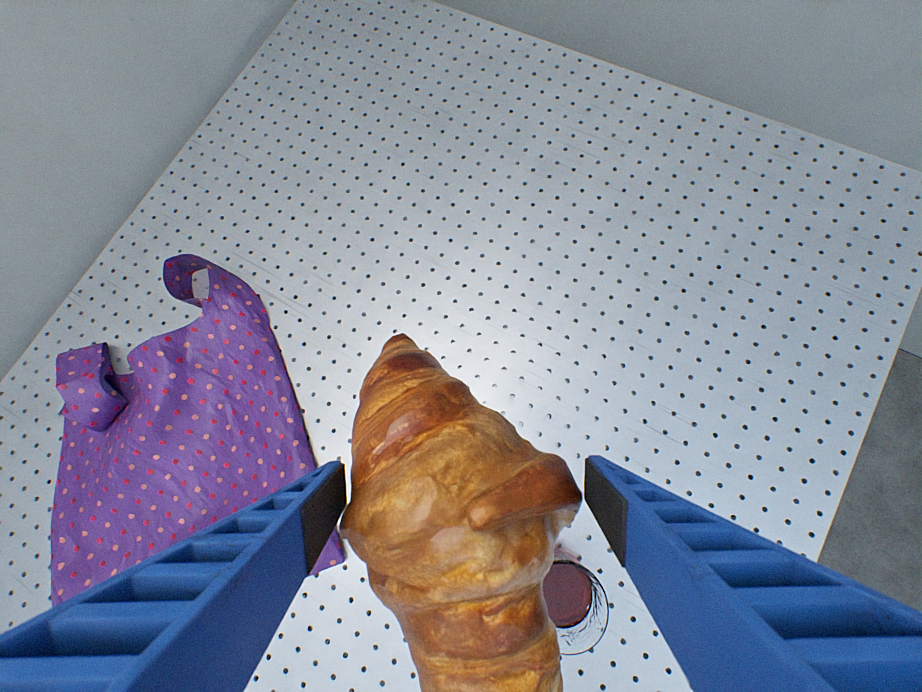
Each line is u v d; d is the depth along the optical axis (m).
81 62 0.487
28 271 0.536
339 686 0.406
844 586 0.057
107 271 0.547
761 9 0.622
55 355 0.524
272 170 0.560
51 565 0.445
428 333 0.483
